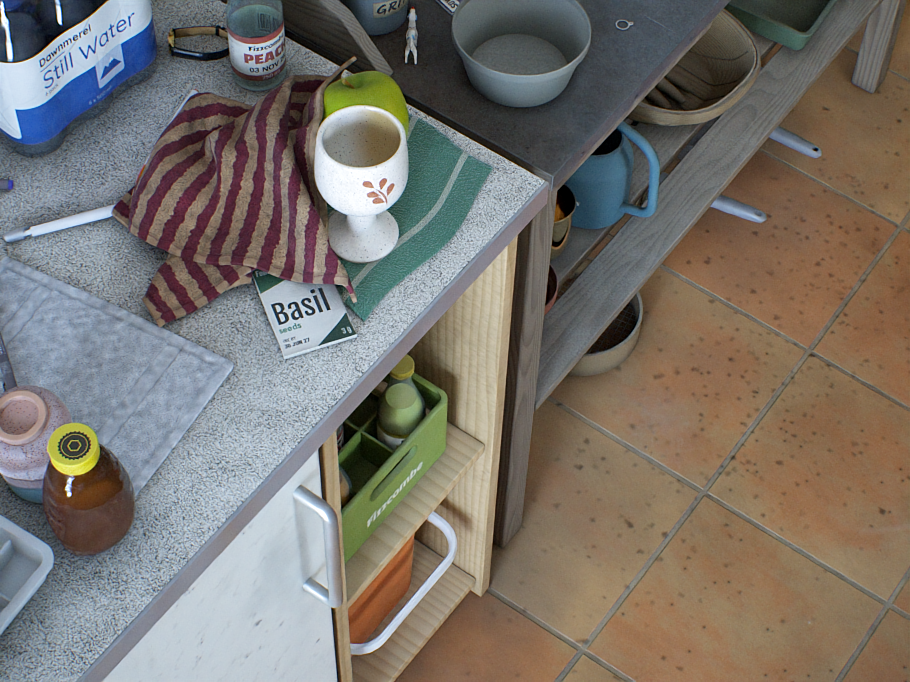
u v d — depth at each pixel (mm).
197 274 1663
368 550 2074
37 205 1724
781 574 2523
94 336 1627
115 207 1704
